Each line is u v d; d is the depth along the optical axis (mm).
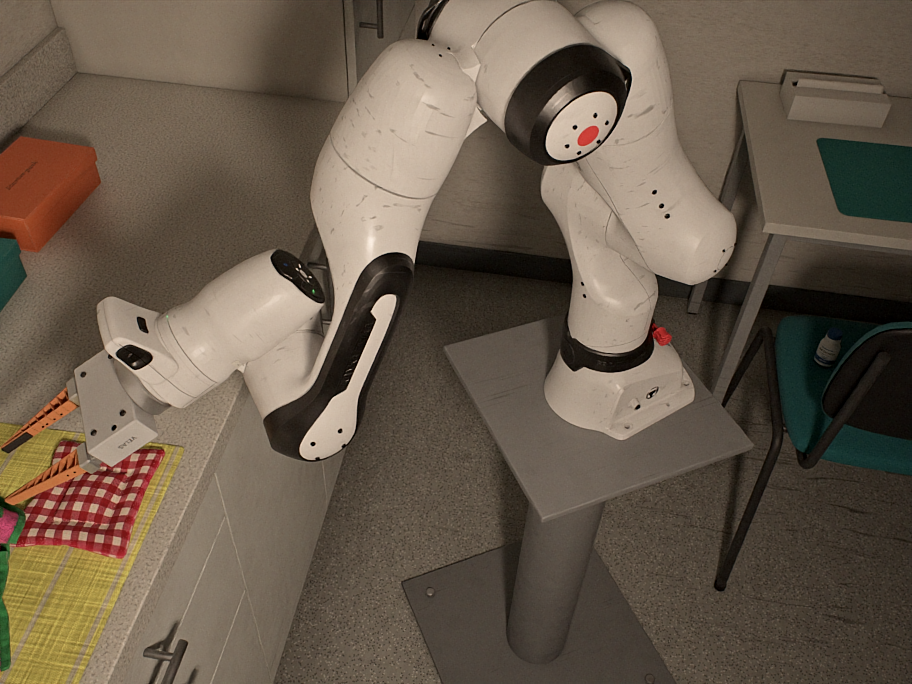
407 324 2491
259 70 1601
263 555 1389
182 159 1460
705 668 1780
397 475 2104
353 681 1734
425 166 716
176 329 795
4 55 1464
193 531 1056
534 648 1714
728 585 1920
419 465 2128
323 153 746
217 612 1193
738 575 1940
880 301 2509
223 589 1205
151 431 806
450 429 2214
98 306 787
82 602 873
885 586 1933
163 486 978
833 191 1761
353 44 1537
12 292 1198
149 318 810
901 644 1834
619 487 1135
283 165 1458
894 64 2030
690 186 918
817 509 2077
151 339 785
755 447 2208
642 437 1198
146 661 963
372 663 1762
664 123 831
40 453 1005
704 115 2197
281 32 1541
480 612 1839
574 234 1036
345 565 1921
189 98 1607
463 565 1918
